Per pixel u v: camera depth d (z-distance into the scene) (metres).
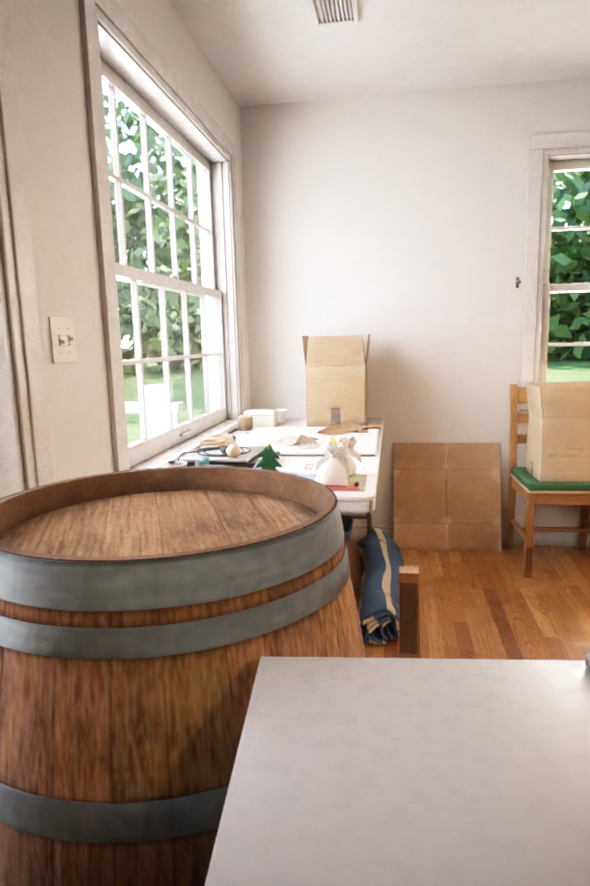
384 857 0.410
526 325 3.399
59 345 1.582
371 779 0.483
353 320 3.552
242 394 3.453
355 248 3.481
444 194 3.362
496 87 3.234
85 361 1.724
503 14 2.518
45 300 1.525
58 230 1.583
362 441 2.706
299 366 3.646
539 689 0.599
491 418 3.532
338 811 0.451
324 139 3.405
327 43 2.728
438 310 3.472
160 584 0.706
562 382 3.254
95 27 1.737
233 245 3.276
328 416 3.204
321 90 3.242
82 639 0.705
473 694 0.594
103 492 1.160
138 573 0.703
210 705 0.723
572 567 3.250
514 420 3.423
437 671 0.636
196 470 1.210
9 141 1.350
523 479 3.148
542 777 0.480
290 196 3.485
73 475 1.661
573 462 3.023
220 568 0.727
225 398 3.382
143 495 1.155
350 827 0.436
